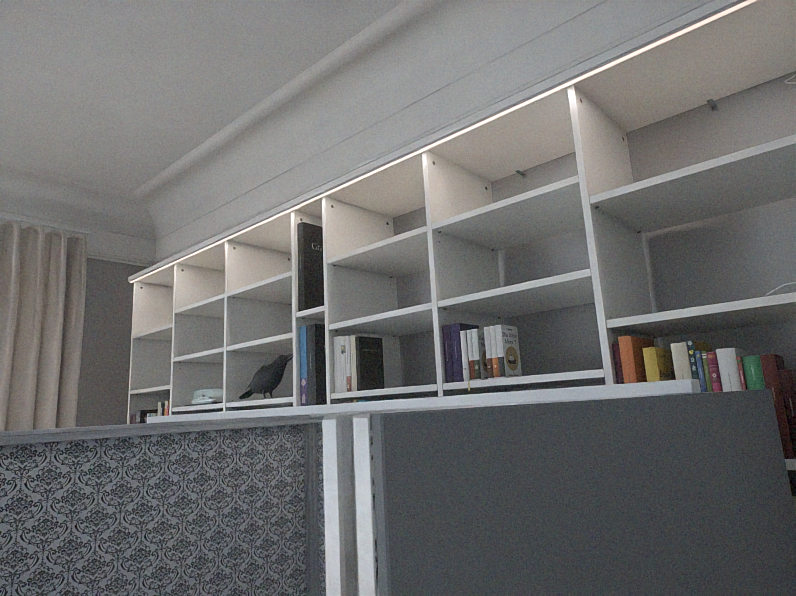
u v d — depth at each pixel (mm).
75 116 2760
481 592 236
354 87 2573
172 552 1414
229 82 2551
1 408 3008
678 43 1302
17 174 3318
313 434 1798
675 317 1209
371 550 203
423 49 2315
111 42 2240
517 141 1747
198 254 2754
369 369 1918
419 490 217
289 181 3012
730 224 1534
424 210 2315
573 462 326
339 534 215
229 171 3329
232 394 2430
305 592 1698
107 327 3719
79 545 1259
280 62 2427
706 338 1540
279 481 1698
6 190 3372
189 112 2781
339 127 2735
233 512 1563
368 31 2247
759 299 1107
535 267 1929
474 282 1848
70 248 3558
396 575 199
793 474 1372
